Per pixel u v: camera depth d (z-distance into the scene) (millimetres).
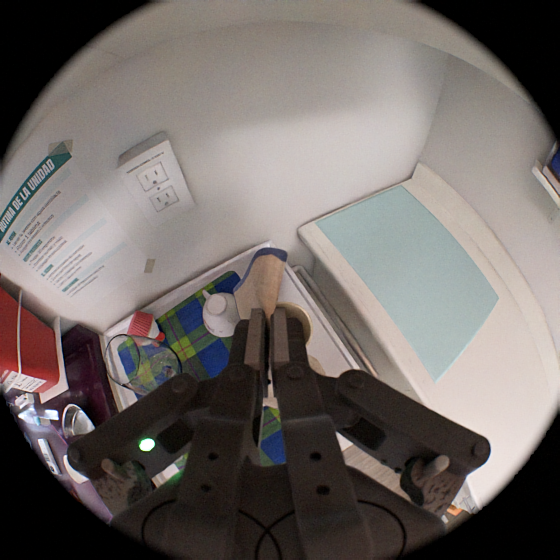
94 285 326
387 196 575
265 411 355
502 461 188
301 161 389
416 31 60
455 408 310
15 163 81
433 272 458
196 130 245
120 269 345
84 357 348
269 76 223
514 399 273
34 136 86
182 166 278
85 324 375
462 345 371
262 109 266
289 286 471
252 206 422
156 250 370
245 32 148
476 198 451
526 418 225
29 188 125
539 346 307
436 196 563
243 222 443
